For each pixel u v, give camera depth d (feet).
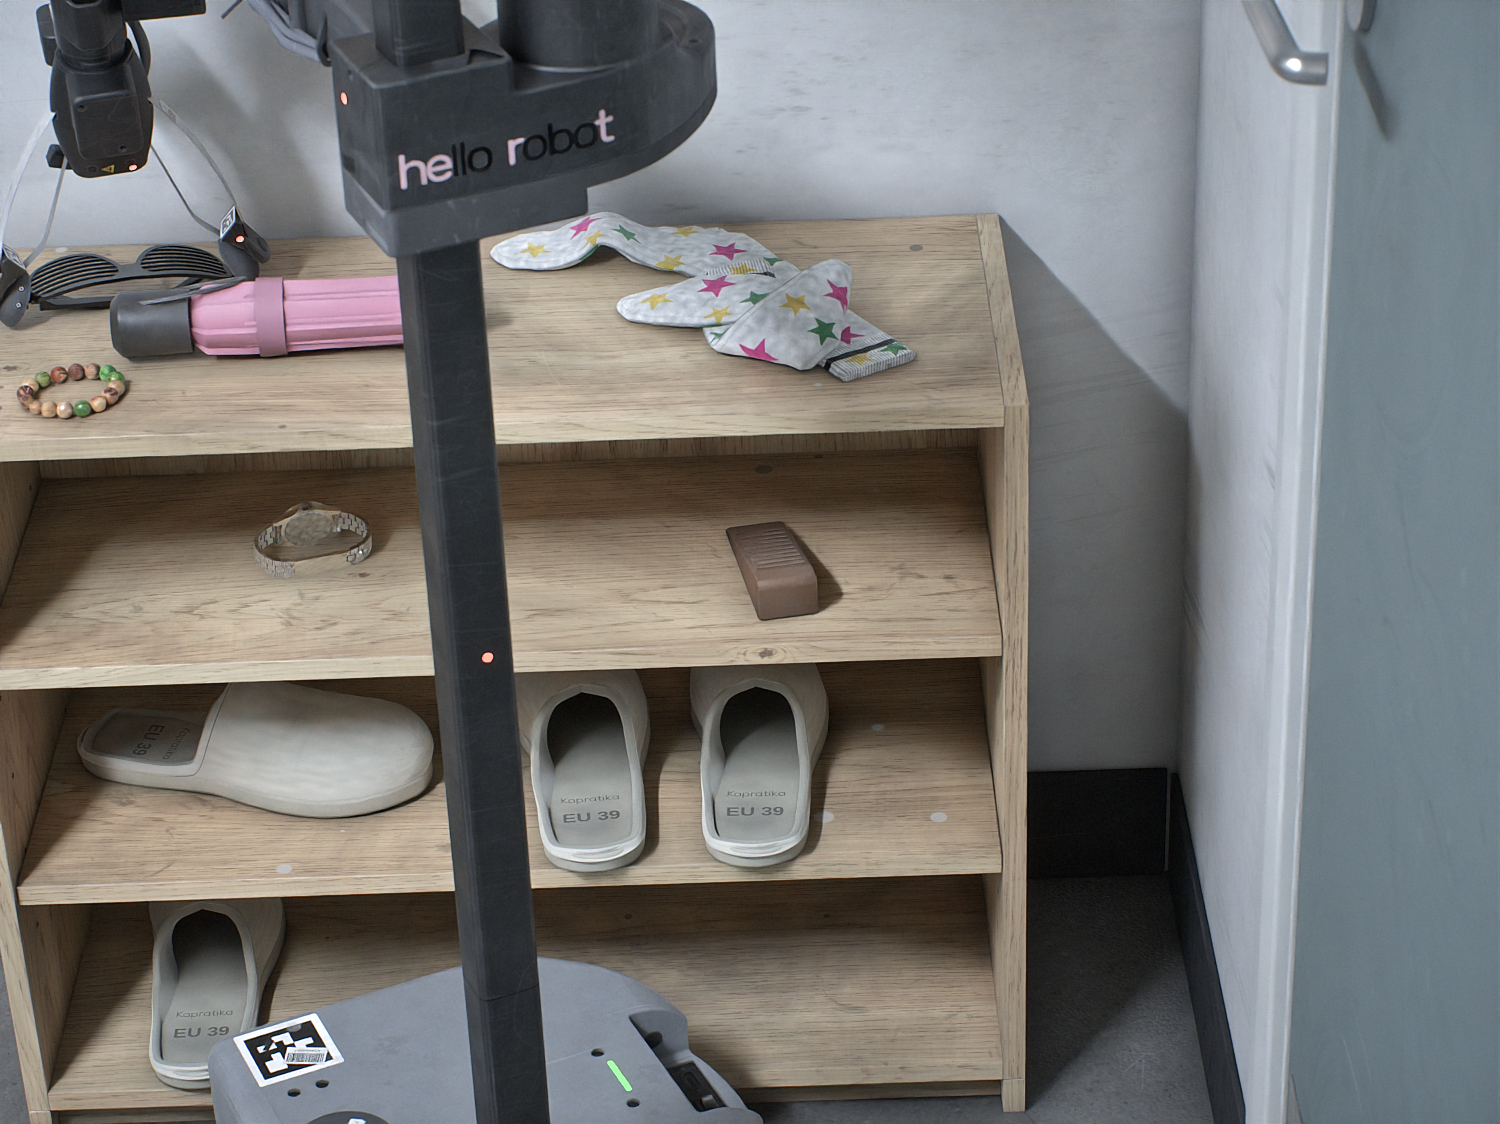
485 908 6.845
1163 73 8.217
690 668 8.908
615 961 8.850
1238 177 7.584
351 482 8.585
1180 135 8.296
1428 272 5.457
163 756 8.552
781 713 8.634
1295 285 6.525
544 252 8.235
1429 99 5.399
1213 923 8.506
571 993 8.130
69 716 8.821
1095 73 8.216
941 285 8.067
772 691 8.716
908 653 7.901
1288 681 6.900
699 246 8.224
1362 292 6.076
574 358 7.824
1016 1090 8.499
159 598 8.150
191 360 7.882
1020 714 7.961
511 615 8.030
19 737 8.311
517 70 6.098
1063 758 9.171
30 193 8.351
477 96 5.985
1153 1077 8.625
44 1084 8.471
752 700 8.687
